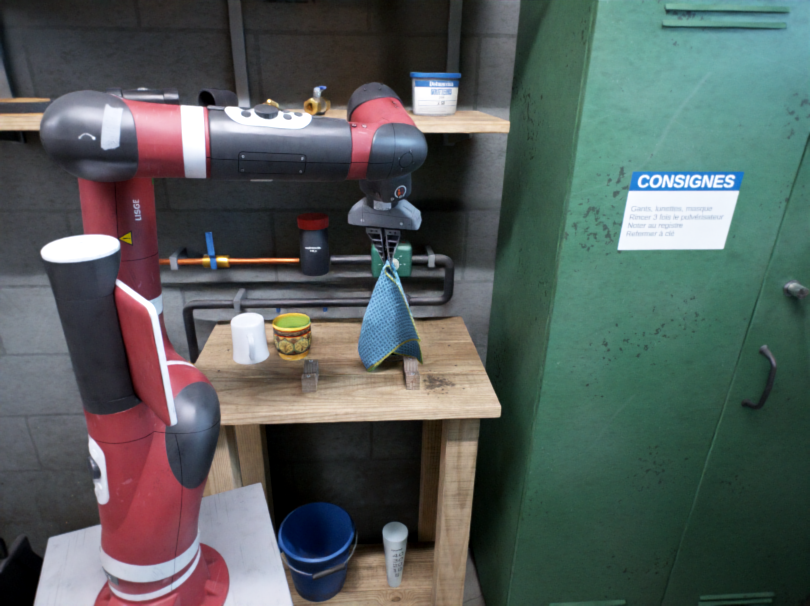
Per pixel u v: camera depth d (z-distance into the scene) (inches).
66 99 23.79
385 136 28.52
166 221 51.78
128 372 26.52
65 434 60.96
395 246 40.63
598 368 41.67
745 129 34.81
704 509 48.67
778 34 32.58
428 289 56.47
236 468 46.88
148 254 32.82
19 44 44.93
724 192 36.45
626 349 41.12
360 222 39.46
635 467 46.08
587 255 37.72
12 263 52.50
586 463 45.54
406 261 50.61
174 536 29.67
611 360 41.45
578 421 43.66
